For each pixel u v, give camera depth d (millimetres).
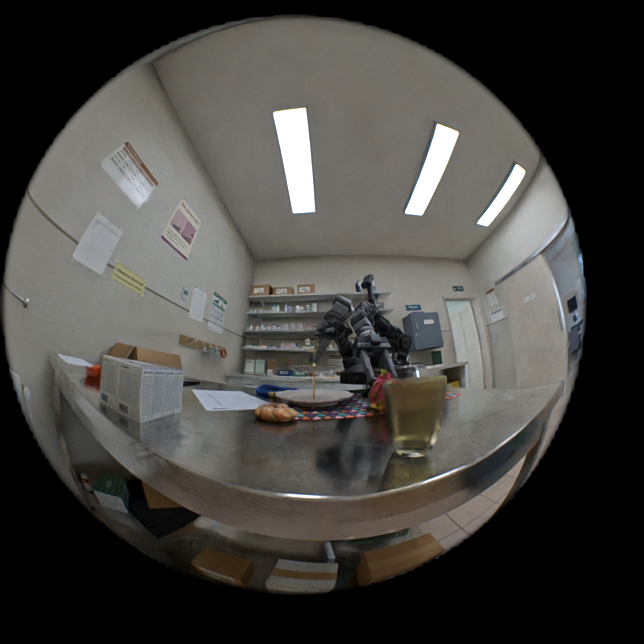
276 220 2178
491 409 149
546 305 668
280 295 2460
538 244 706
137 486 326
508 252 1354
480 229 1678
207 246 1596
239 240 2369
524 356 1022
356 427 258
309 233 2412
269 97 754
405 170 1281
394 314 2363
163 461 107
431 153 961
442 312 2229
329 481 111
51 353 226
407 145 1013
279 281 2842
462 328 2536
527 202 674
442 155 930
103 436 137
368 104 740
